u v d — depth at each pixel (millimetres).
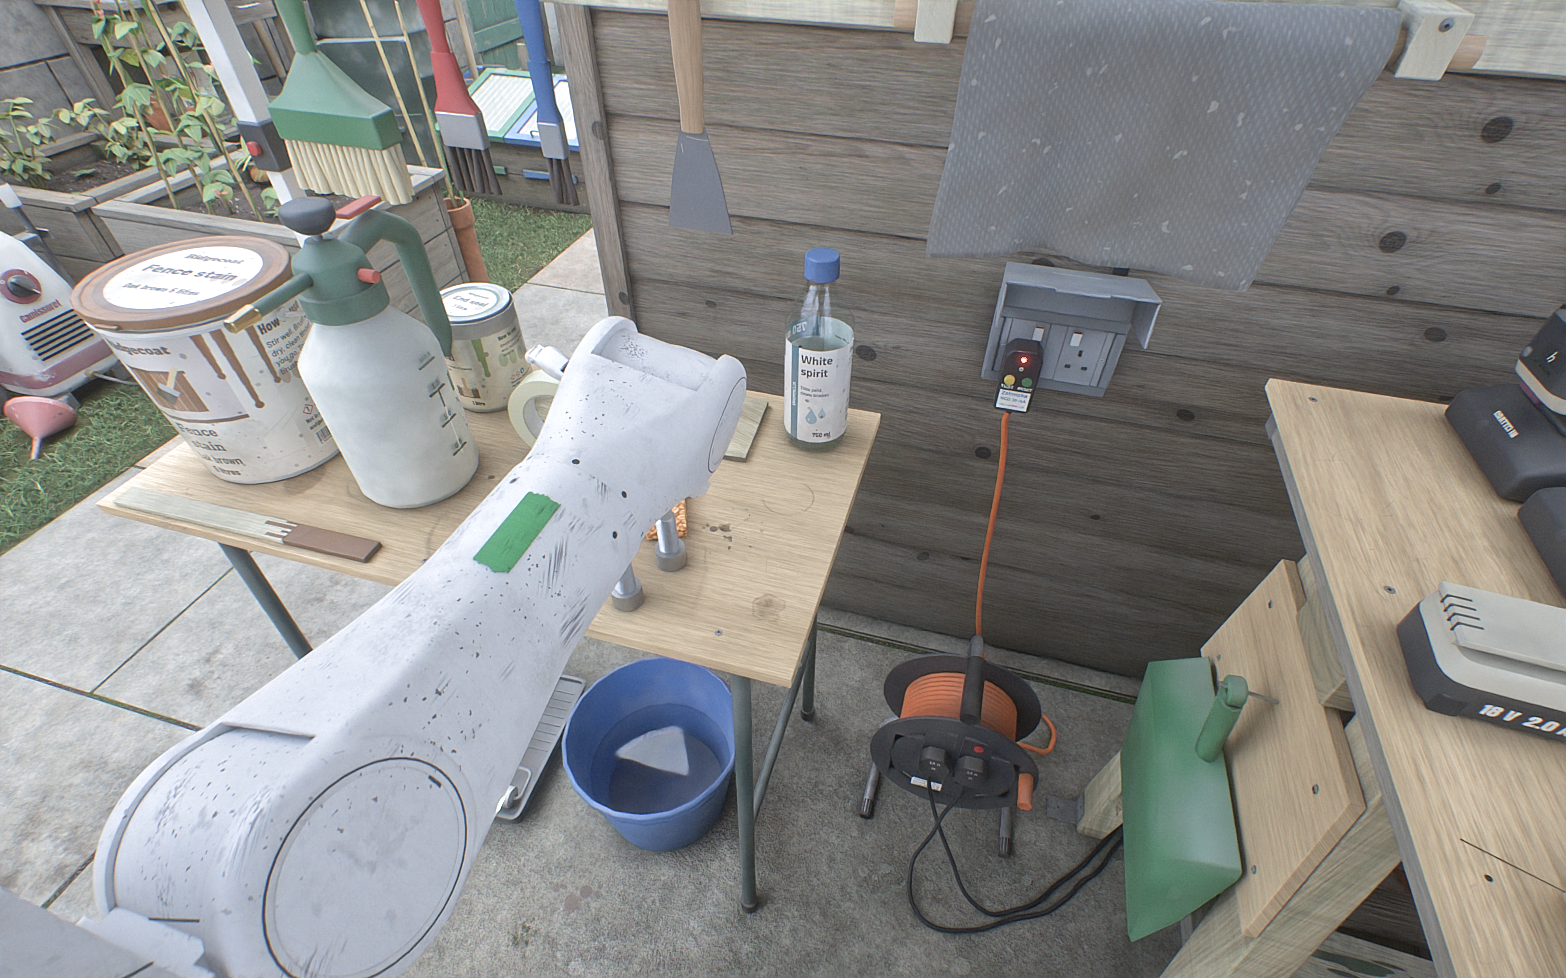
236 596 1633
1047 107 596
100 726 1400
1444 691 464
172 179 2176
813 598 719
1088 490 1217
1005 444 1120
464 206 2415
